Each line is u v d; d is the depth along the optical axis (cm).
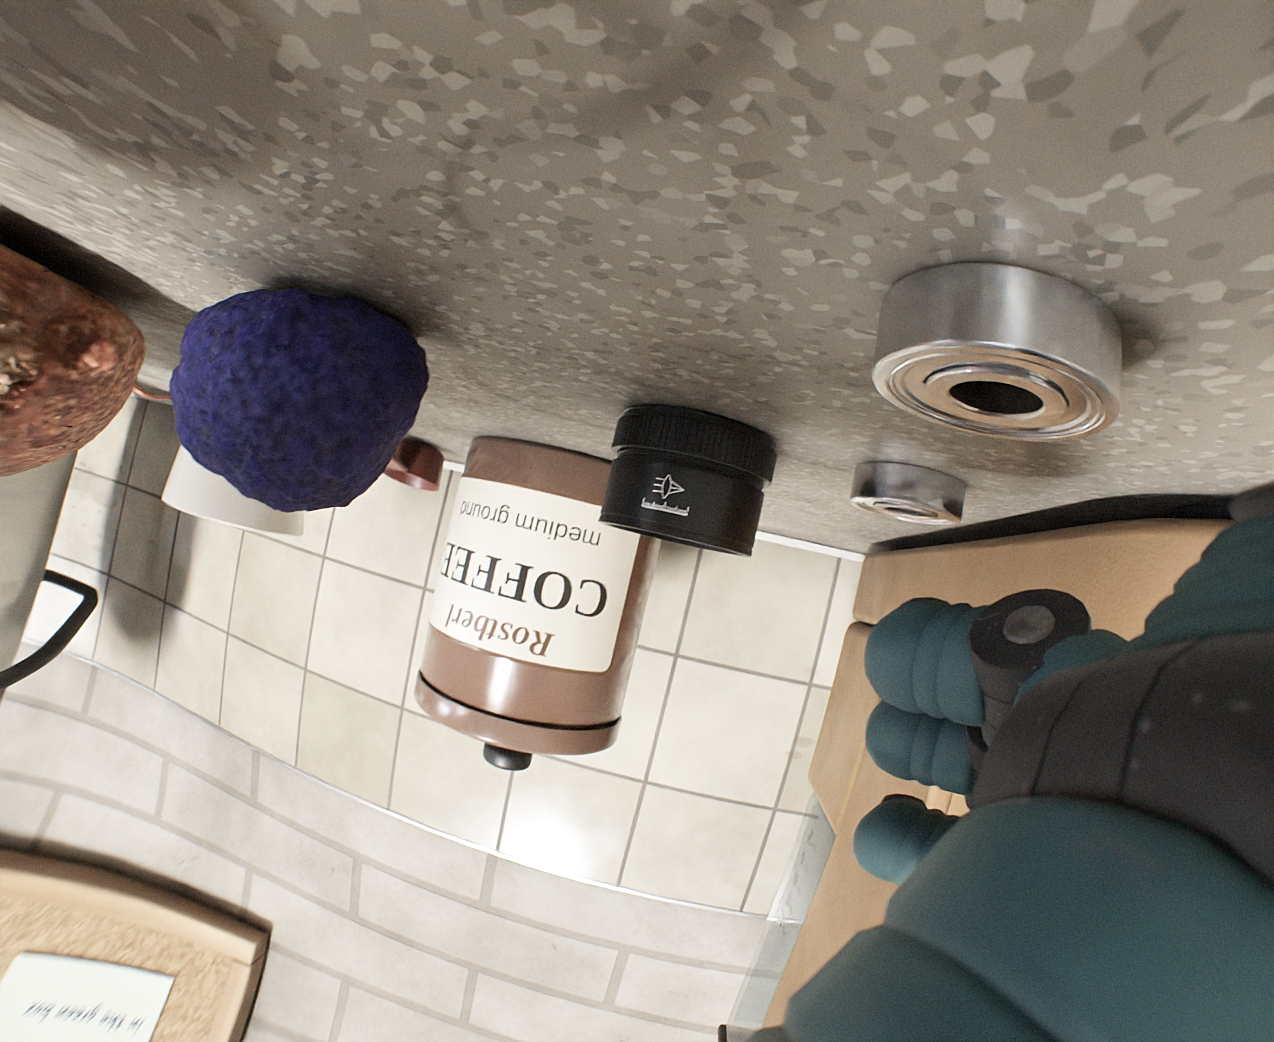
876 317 7.9
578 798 45.0
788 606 45.0
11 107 6.4
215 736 49.3
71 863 48.9
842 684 33.3
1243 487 9.2
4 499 32.3
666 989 43.4
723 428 15.1
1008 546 17.1
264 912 47.1
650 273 8.3
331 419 10.9
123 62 5.0
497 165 6.1
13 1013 46.7
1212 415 6.9
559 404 18.3
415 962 45.4
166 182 7.2
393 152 6.0
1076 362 5.2
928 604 6.1
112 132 6.2
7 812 50.7
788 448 17.1
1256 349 5.3
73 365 12.0
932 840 6.6
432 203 7.2
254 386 9.9
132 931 46.7
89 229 9.6
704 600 45.6
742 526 15.6
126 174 7.2
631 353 12.1
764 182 5.6
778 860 43.1
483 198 7.0
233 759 48.9
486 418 23.7
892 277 6.7
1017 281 5.4
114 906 46.5
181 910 46.2
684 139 5.2
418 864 46.4
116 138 6.3
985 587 18.2
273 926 46.9
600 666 27.6
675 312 9.5
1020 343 5.3
